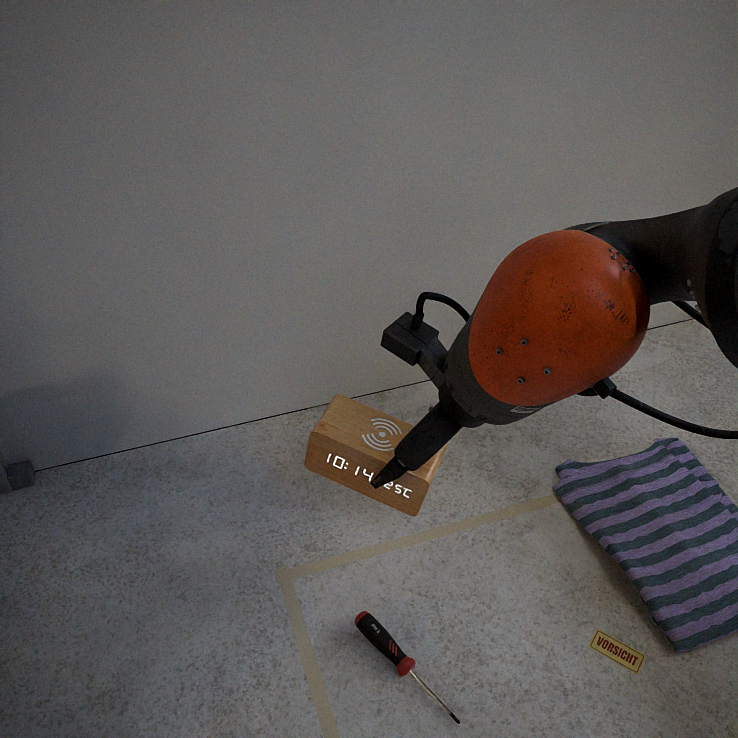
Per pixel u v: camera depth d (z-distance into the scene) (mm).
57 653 781
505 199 967
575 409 1093
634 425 1066
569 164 966
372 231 927
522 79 861
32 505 941
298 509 941
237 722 726
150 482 974
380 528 918
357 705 741
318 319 989
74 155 740
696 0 871
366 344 1049
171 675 764
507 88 862
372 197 895
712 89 967
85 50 681
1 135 703
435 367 685
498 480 982
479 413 630
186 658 779
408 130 853
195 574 862
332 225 901
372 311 1013
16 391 896
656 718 730
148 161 771
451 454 1019
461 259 1008
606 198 1027
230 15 706
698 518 919
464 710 738
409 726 725
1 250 776
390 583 855
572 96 900
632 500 939
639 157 1000
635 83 919
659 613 810
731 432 560
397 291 1005
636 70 907
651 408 556
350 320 1010
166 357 942
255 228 867
